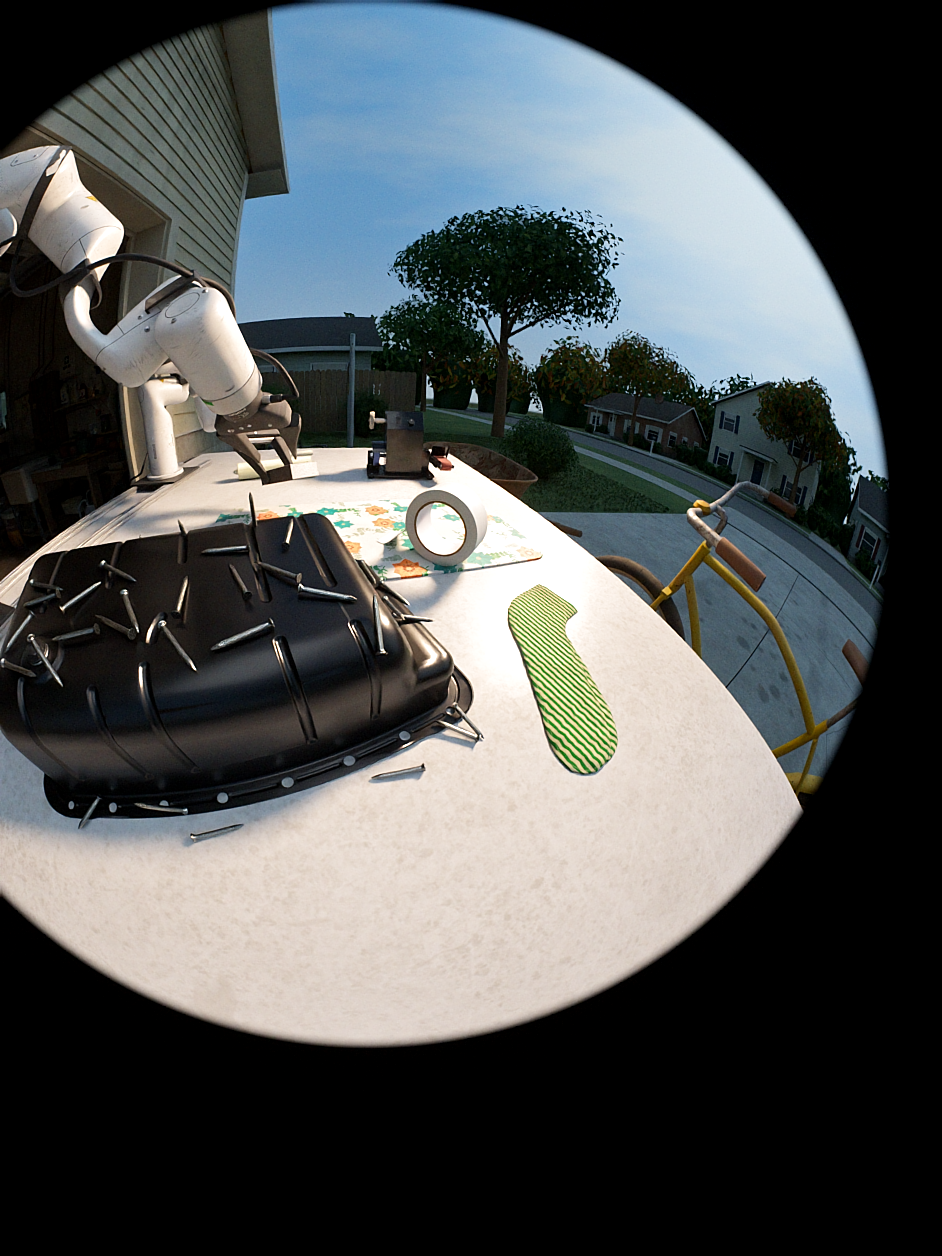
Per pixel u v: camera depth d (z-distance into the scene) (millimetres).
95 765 87
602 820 93
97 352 172
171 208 680
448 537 507
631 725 159
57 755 71
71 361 1516
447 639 295
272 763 152
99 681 103
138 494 712
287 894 75
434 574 408
